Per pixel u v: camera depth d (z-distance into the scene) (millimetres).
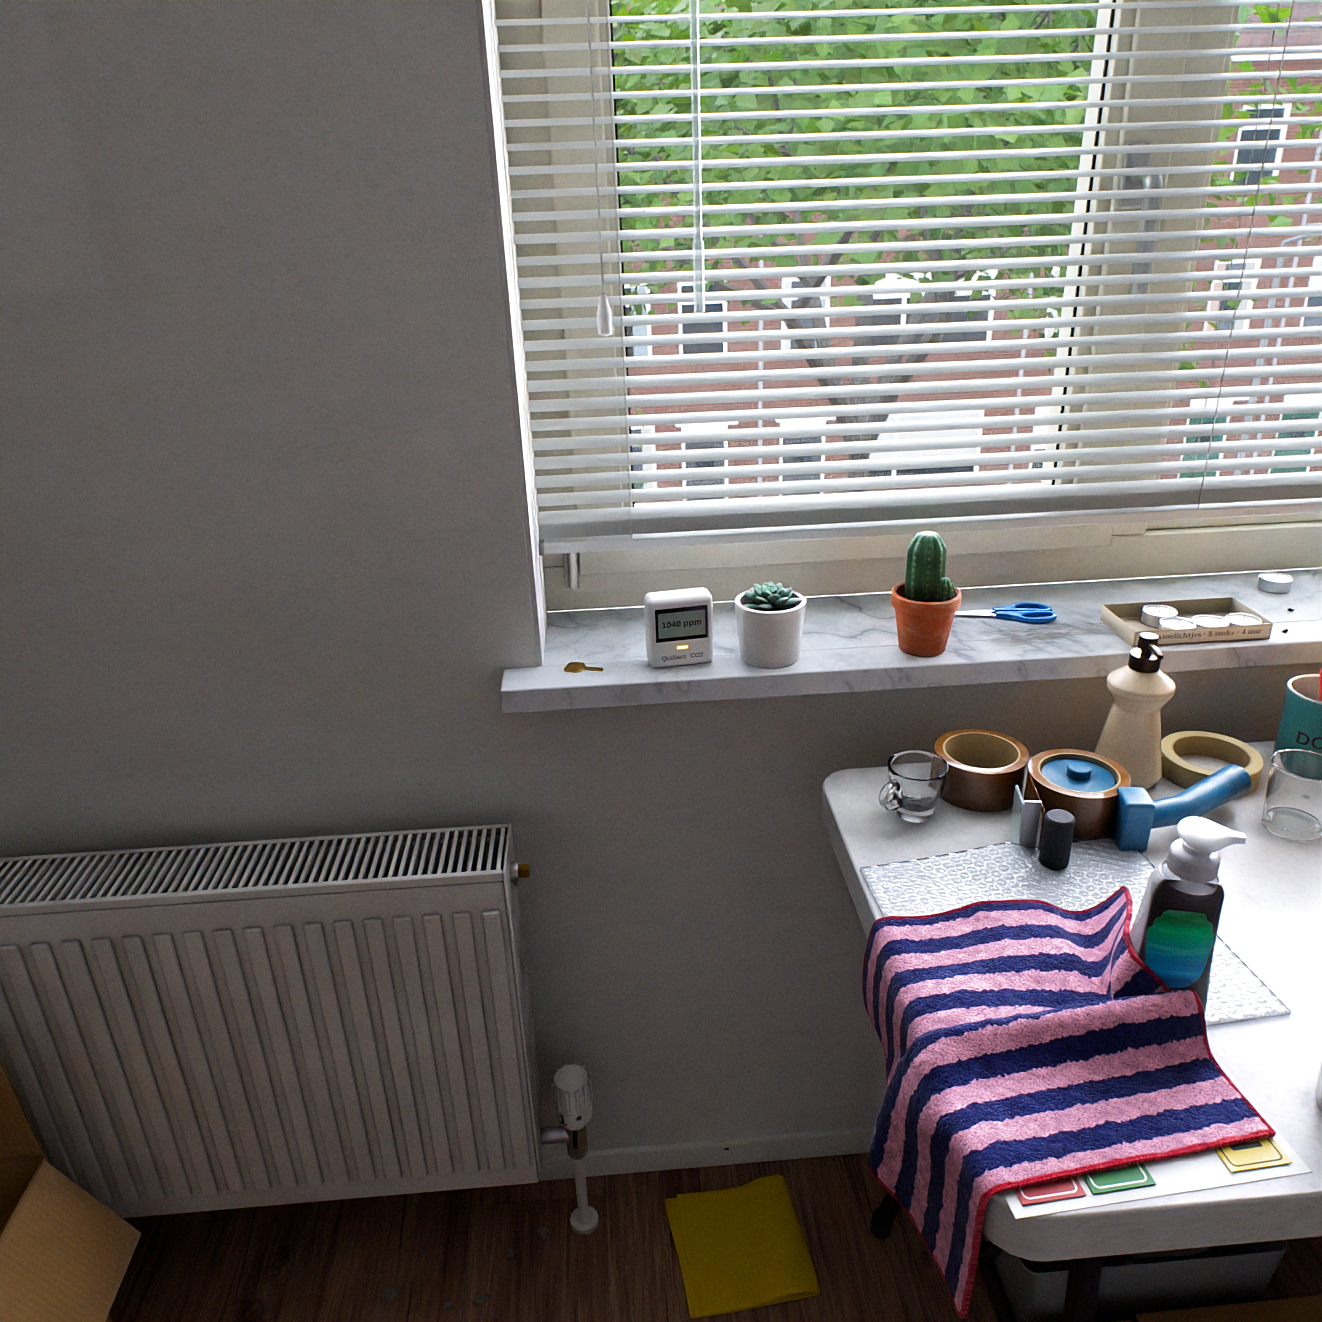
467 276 1025
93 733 1200
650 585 1351
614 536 1222
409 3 927
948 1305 1356
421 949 1197
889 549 1340
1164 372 1193
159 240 992
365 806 1267
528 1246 1451
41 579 1121
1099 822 1045
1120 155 1165
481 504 1121
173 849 1225
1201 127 1072
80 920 1147
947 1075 781
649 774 1277
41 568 1116
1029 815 1028
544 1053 1453
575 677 1174
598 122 1032
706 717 1250
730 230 1088
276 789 1248
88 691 1178
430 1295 1391
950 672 1182
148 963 1175
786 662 1179
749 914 1378
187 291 1012
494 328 1047
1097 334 1245
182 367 1041
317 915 1167
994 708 1274
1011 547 1351
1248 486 1242
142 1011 1205
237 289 1015
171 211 982
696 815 1307
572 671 1186
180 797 1243
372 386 1062
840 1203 1496
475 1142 1328
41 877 1191
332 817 1270
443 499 1116
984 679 1189
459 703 1218
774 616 1146
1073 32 1032
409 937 1183
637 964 1399
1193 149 1083
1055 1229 686
